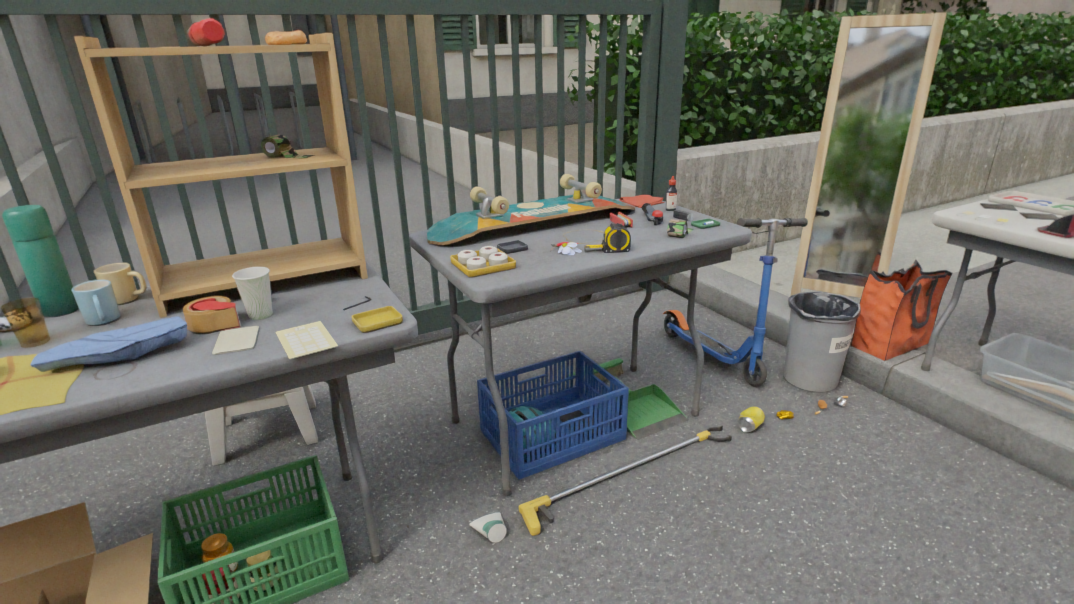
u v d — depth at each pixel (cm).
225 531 169.9
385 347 134.5
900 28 247.6
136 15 193.0
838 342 231.1
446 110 252.3
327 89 151.3
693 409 227.0
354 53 227.7
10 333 136.7
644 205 214.2
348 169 152.0
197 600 141.7
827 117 266.0
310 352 125.1
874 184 261.8
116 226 210.2
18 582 144.9
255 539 174.5
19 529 146.0
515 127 271.3
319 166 148.5
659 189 316.8
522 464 195.1
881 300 235.2
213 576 149.5
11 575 144.3
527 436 192.1
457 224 192.2
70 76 190.4
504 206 186.2
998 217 204.3
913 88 248.7
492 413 207.5
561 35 265.4
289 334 133.0
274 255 166.4
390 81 237.5
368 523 160.7
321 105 163.7
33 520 147.3
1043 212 208.7
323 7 216.0
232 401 126.2
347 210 162.0
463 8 239.6
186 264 161.0
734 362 251.5
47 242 139.7
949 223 206.2
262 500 172.4
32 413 106.2
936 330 224.8
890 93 253.2
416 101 245.0
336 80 143.5
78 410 109.1
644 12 279.4
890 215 259.8
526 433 191.4
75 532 150.4
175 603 139.1
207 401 123.7
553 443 198.8
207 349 127.4
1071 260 181.5
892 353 240.1
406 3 228.8
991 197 222.5
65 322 141.6
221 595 144.5
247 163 148.7
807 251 279.5
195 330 133.9
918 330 241.9
